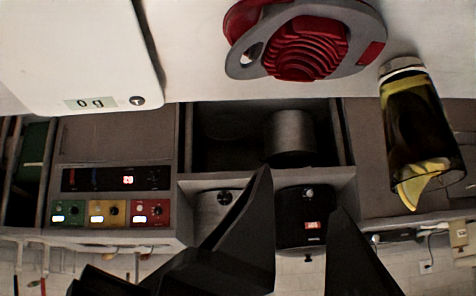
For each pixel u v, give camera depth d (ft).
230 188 5.451
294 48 1.009
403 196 0.989
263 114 6.238
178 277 0.339
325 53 0.994
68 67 1.009
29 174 5.413
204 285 0.343
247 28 0.957
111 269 6.610
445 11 0.888
